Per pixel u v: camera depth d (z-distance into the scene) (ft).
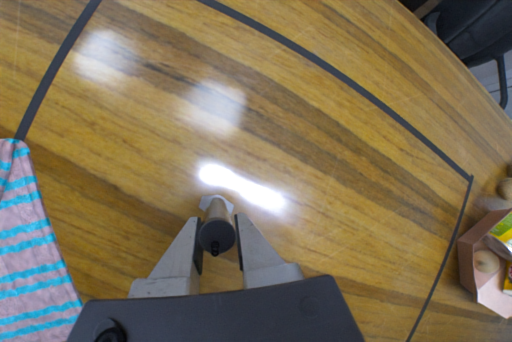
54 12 0.550
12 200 0.528
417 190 0.884
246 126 0.702
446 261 0.959
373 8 0.822
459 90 0.963
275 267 0.264
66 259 0.580
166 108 0.646
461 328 1.035
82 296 0.590
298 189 0.746
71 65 0.572
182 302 0.169
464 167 0.975
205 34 0.665
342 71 0.782
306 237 0.757
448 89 0.938
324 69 0.763
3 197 0.521
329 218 0.777
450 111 0.941
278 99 0.725
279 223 0.733
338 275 0.795
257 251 0.304
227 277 0.697
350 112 0.790
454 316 1.007
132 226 0.628
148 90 0.631
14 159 0.527
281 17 0.723
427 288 0.930
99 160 0.603
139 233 0.634
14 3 0.517
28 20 0.532
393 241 0.857
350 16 0.792
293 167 0.740
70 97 0.575
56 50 0.558
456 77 0.957
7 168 0.511
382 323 0.865
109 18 0.592
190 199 0.668
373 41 0.819
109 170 0.610
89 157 0.595
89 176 0.596
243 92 0.698
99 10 0.583
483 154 1.023
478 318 1.080
